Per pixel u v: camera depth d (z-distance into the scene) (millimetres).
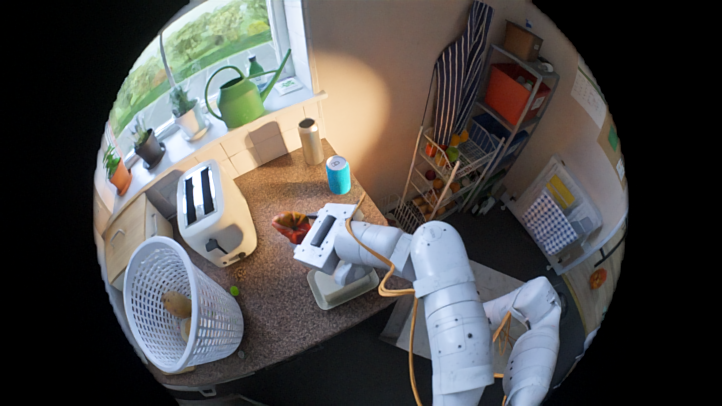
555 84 842
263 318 518
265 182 749
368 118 910
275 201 707
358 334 1278
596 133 708
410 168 1340
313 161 760
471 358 164
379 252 330
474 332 181
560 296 1030
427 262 260
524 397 117
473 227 1656
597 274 1163
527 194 1411
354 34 577
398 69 773
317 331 507
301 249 439
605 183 756
